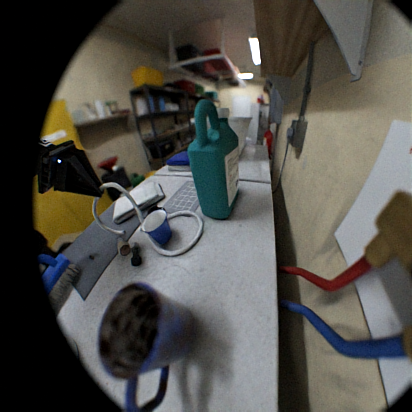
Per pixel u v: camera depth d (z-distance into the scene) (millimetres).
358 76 116
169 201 322
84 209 562
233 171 274
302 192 419
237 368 90
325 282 149
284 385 221
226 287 173
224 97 4280
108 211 252
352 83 137
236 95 4222
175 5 503
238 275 191
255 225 285
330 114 226
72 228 432
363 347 56
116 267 146
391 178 86
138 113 1303
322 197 272
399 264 66
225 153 208
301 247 375
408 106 56
